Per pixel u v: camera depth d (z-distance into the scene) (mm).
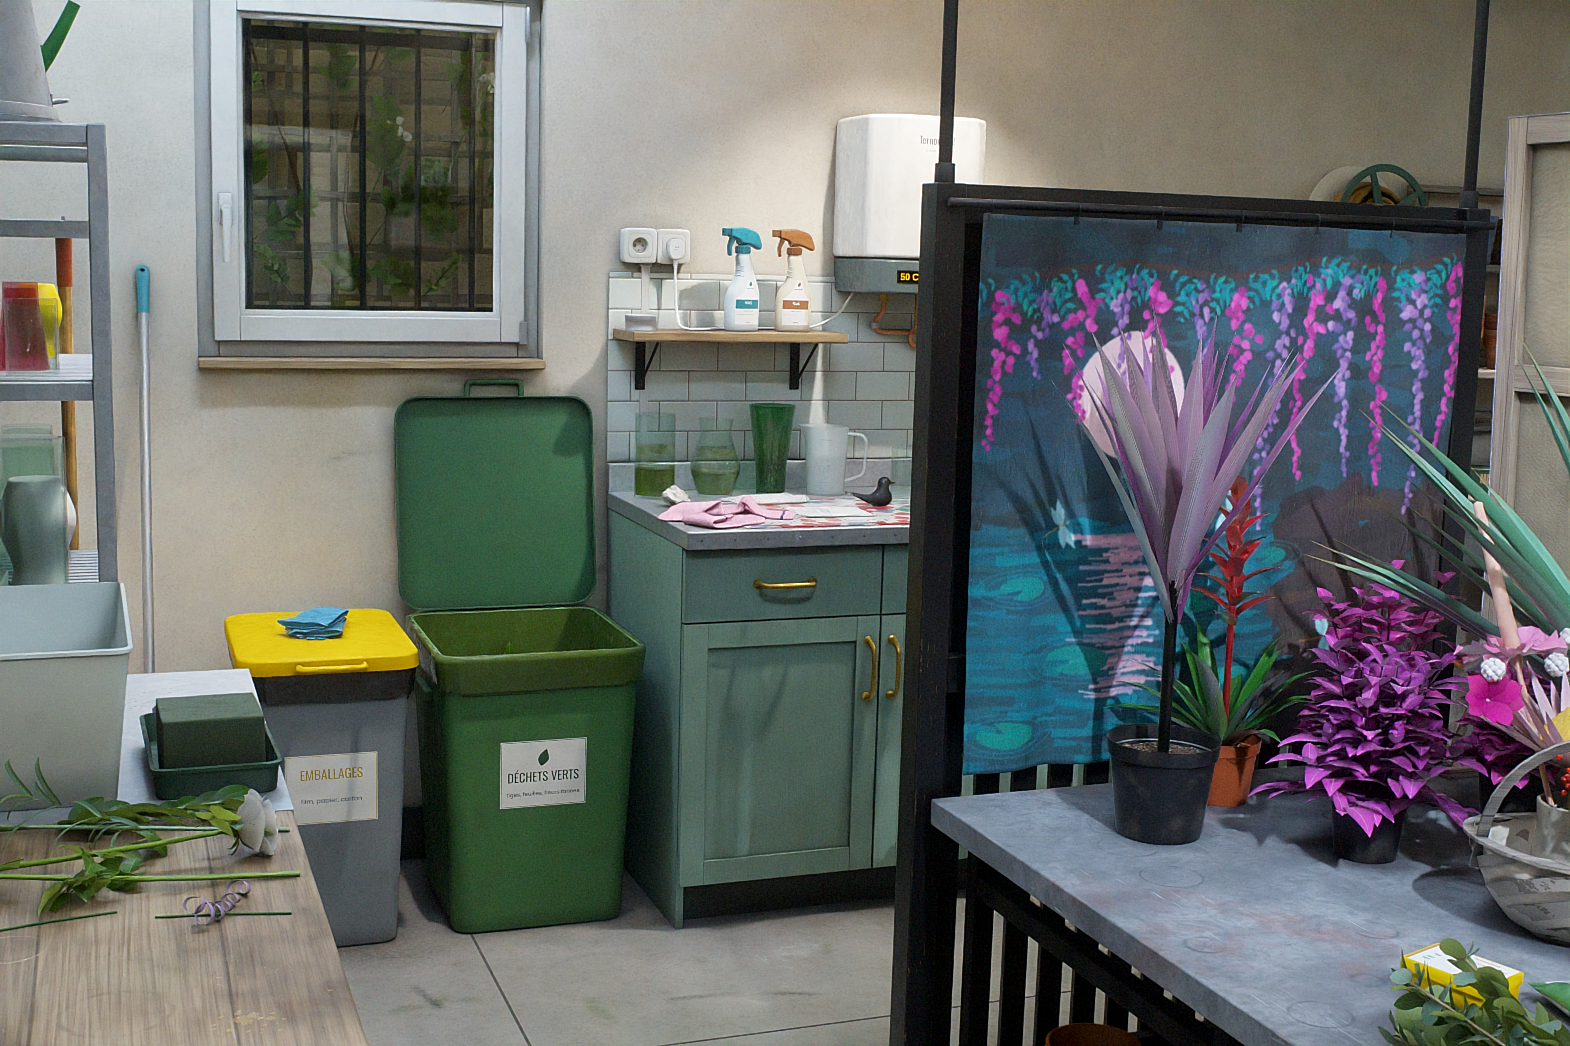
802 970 3755
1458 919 2347
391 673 3711
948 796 2915
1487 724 2784
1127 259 2793
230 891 1668
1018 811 2775
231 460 4098
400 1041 3360
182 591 4103
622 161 4311
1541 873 2209
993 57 4607
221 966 1493
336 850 3757
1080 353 2810
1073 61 4688
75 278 3924
